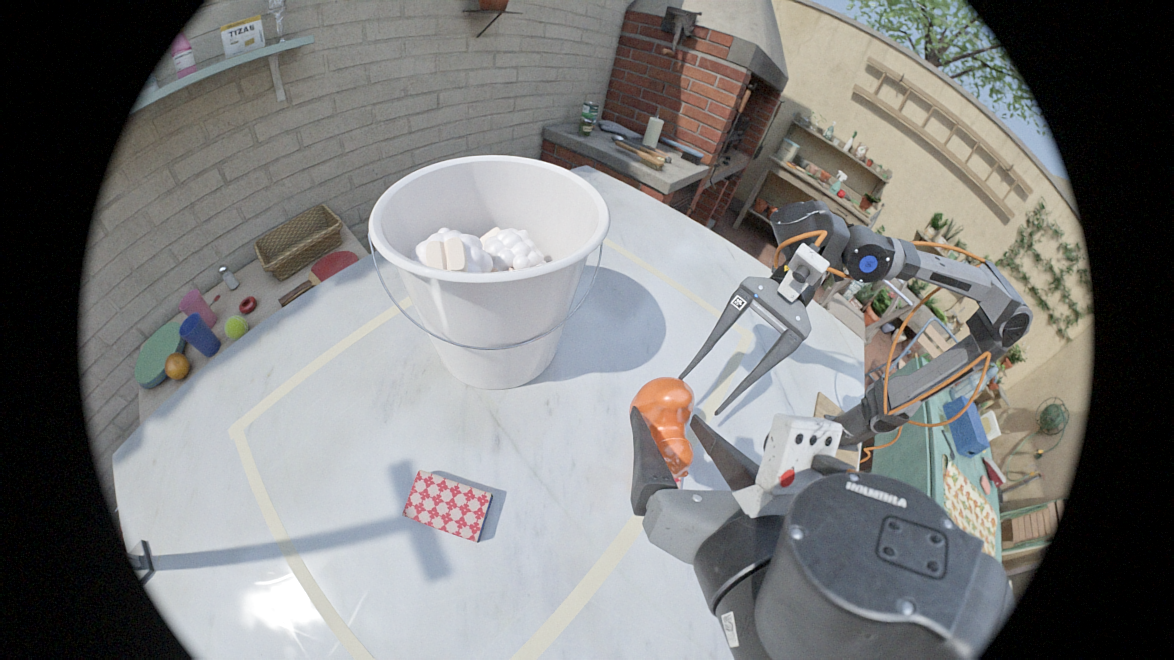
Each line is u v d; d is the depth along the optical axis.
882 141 1.812
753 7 0.896
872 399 0.436
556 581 0.321
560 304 0.361
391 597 0.263
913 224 1.984
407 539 0.313
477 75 0.934
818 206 0.286
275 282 0.644
